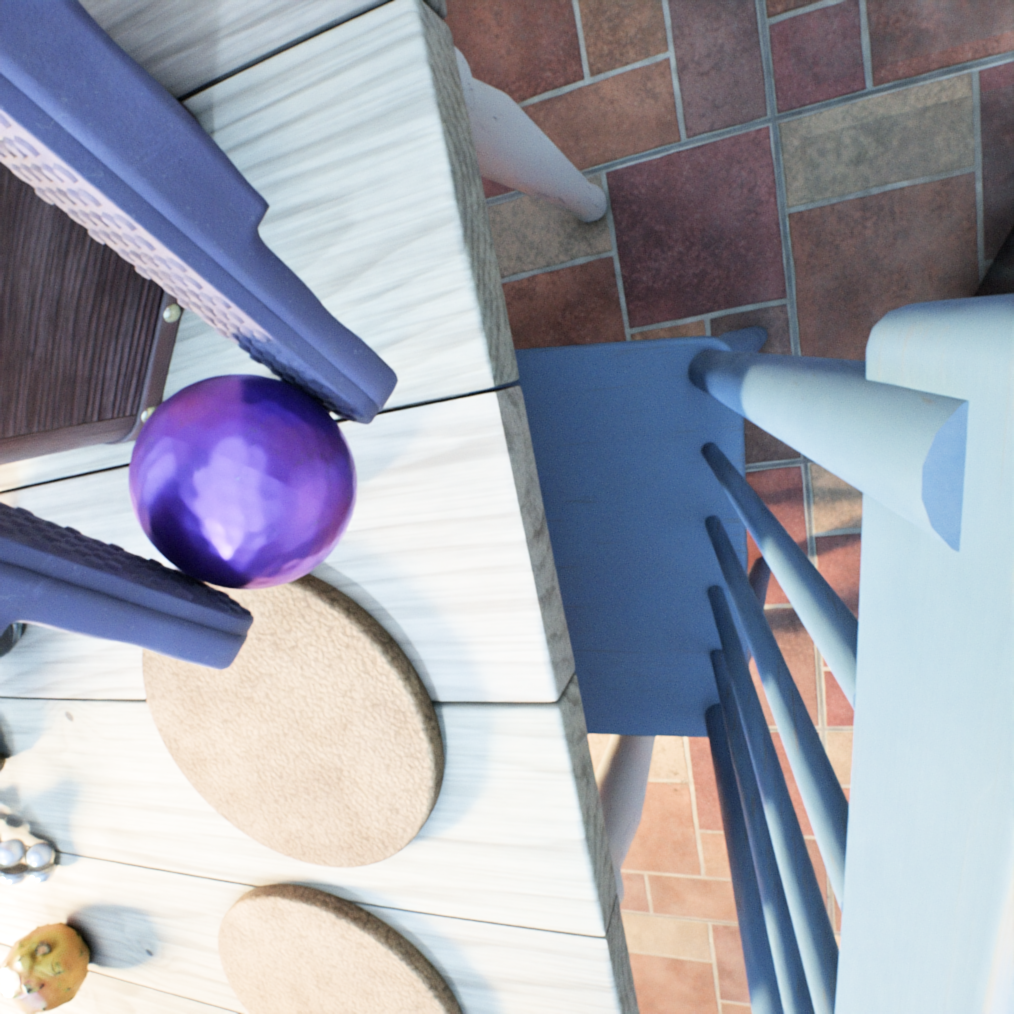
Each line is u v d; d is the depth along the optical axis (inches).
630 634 24.27
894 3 28.46
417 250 9.82
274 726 13.75
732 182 33.15
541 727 12.04
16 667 17.24
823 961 9.02
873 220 31.67
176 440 4.29
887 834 5.35
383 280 10.15
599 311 37.55
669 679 24.36
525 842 13.14
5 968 19.74
